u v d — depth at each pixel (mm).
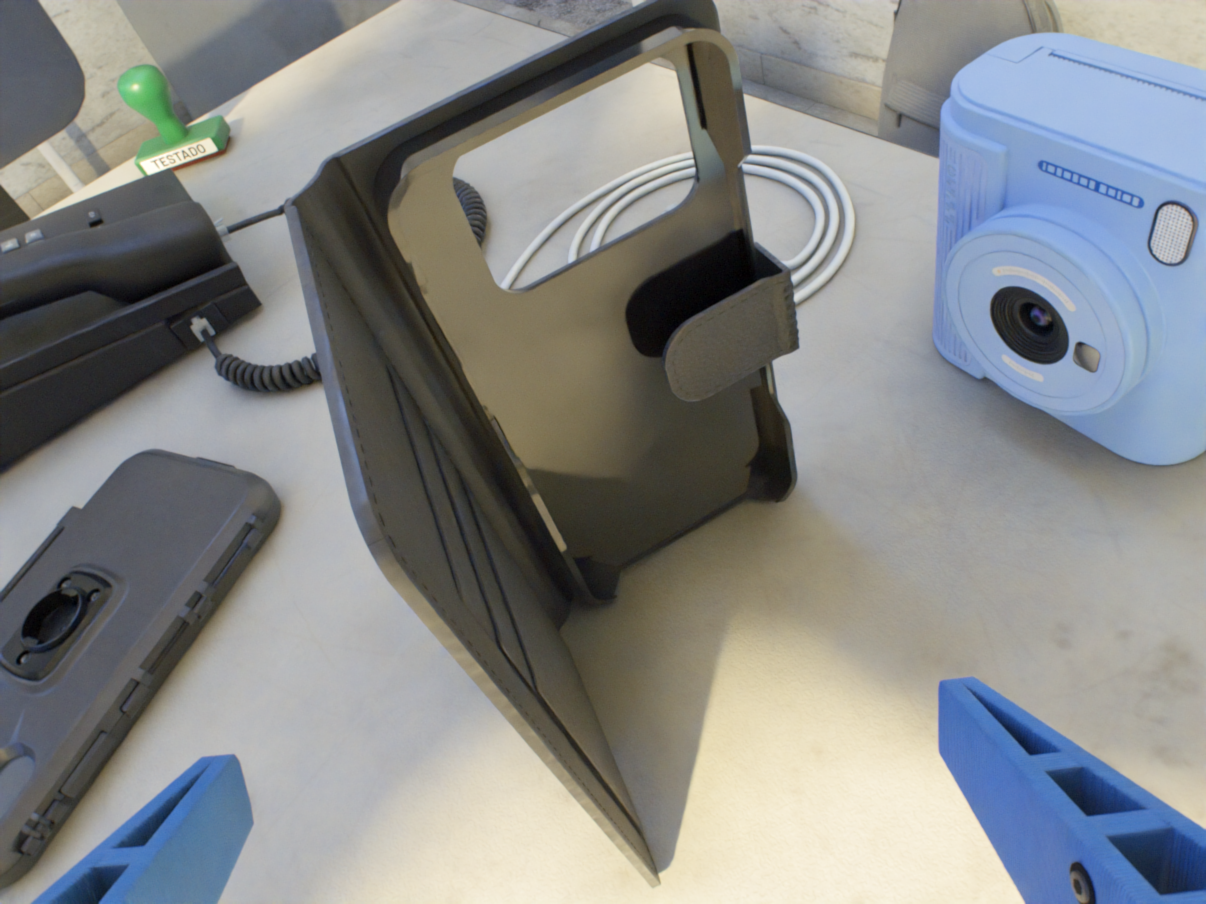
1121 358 212
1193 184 184
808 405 296
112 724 273
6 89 1039
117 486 337
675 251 199
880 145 379
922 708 222
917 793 209
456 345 188
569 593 267
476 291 182
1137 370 214
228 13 2313
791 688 234
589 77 154
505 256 398
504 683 127
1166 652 215
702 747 230
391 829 237
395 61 577
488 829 231
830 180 369
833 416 290
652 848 217
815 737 224
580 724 185
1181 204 188
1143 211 197
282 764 259
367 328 162
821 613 246
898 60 1334
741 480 267
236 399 381
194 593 295
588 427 223
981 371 279
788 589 253
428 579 109
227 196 512
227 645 294
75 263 376
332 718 265
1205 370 216
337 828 241
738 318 206
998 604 234
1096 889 66
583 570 260
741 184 197
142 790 265
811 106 1758
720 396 238
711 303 215
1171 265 199
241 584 310
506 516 224
